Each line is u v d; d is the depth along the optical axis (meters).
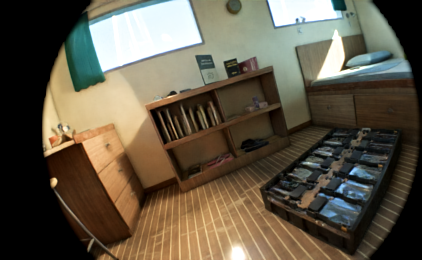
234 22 1.614
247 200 1.100
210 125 1.697
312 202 0.719
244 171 1.485
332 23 1.965
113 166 1.167
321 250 0.624
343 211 0.625
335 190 0.748
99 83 1.347
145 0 1.344
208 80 1.472
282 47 1.805
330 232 0.611
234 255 0.735
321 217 0.640
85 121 1.353
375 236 0.568
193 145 1.676
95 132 1.069
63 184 0.871
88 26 1.207
